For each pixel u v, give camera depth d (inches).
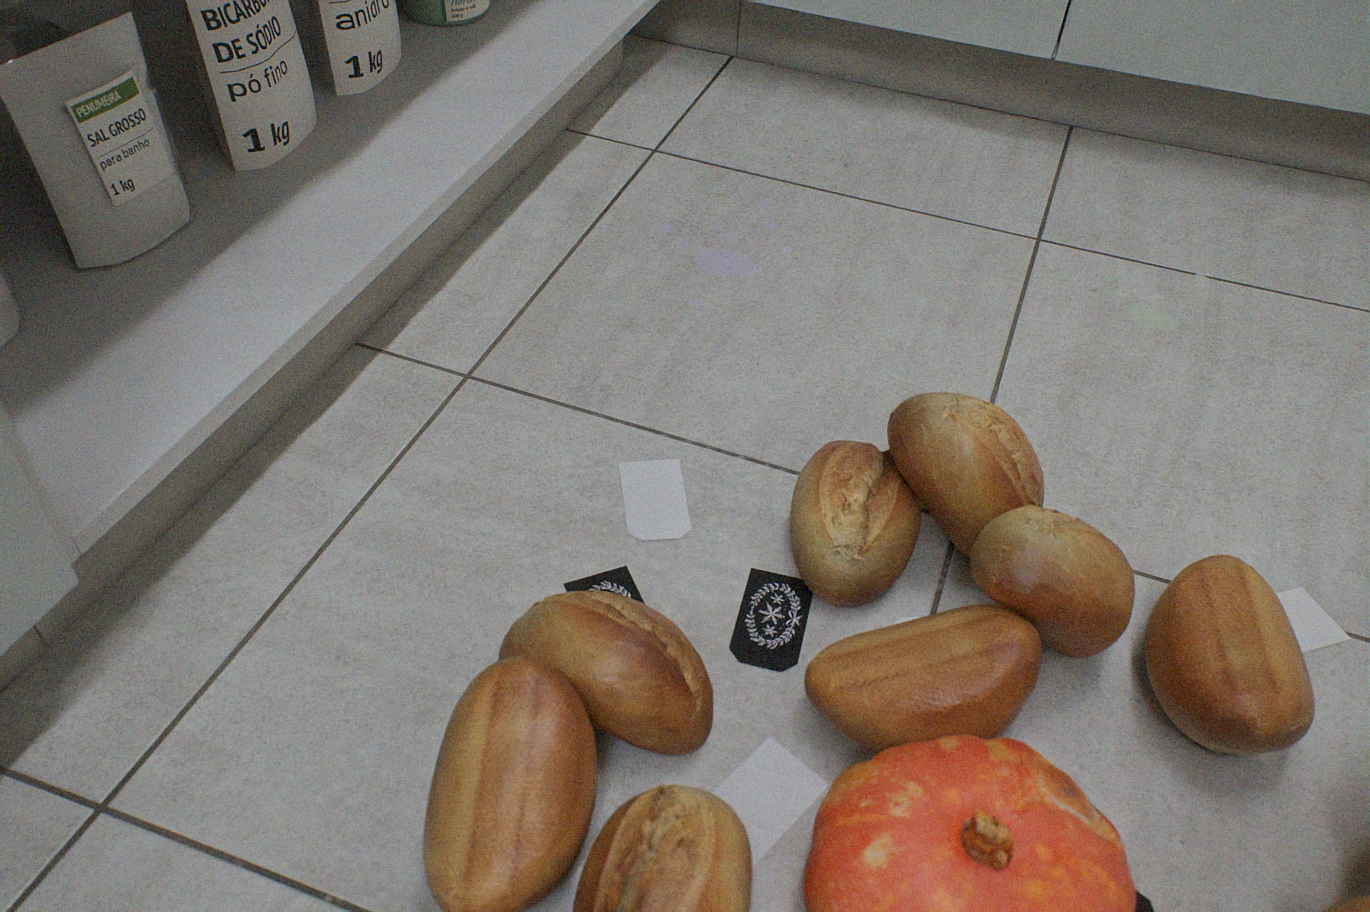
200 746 28.79
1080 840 24.02
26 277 34.81
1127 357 42.43
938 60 55.69
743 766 29.07
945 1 51.13
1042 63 54.07
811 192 49.97
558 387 39.57
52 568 26.21
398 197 39.29
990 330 43.25
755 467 37.14
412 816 27.68
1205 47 48.71
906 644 28.43
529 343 41.27
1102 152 53.77
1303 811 29.13
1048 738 30.21
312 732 29.21
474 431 37.71
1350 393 41.48
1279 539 35.99
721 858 24.09
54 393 31.16
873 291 44.75
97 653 30.66
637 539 34.58
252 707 29.67
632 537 34.63
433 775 26.32
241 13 37.24
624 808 25.29
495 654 31.23
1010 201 50.22
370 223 38.03
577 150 51.57
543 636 28.08
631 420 38.52
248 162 39.84
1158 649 30.06
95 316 33.65
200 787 27.99
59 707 29.44
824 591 32.20
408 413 38.16
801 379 40.57
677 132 53.26
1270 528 36.32
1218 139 53.56
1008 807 24.26
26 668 30.17
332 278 35.68
